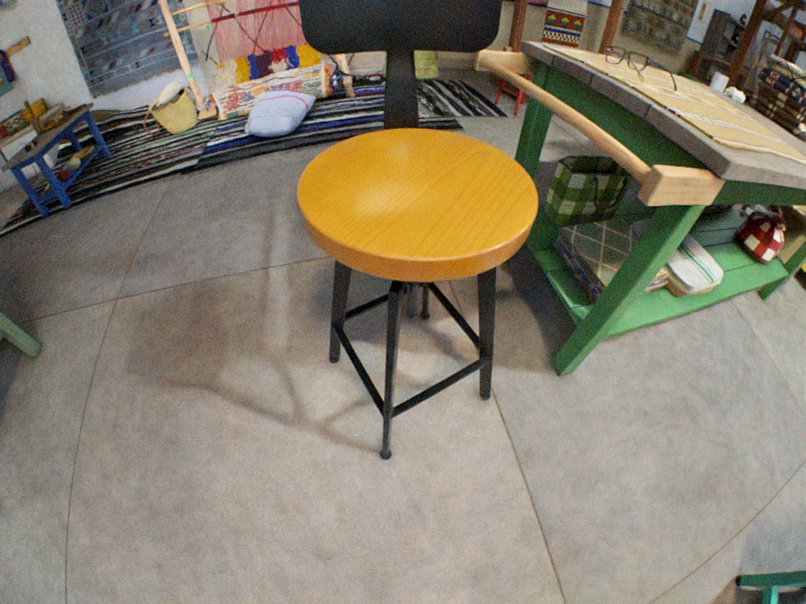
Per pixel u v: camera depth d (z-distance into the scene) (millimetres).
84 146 2031
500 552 613
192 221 1313
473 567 595
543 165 1646
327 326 985
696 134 331
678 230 444
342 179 394
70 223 1373
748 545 518
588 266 777
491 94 2408
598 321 683
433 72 2503
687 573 516
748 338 959
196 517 627
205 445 743
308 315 1009
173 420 775
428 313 1013
